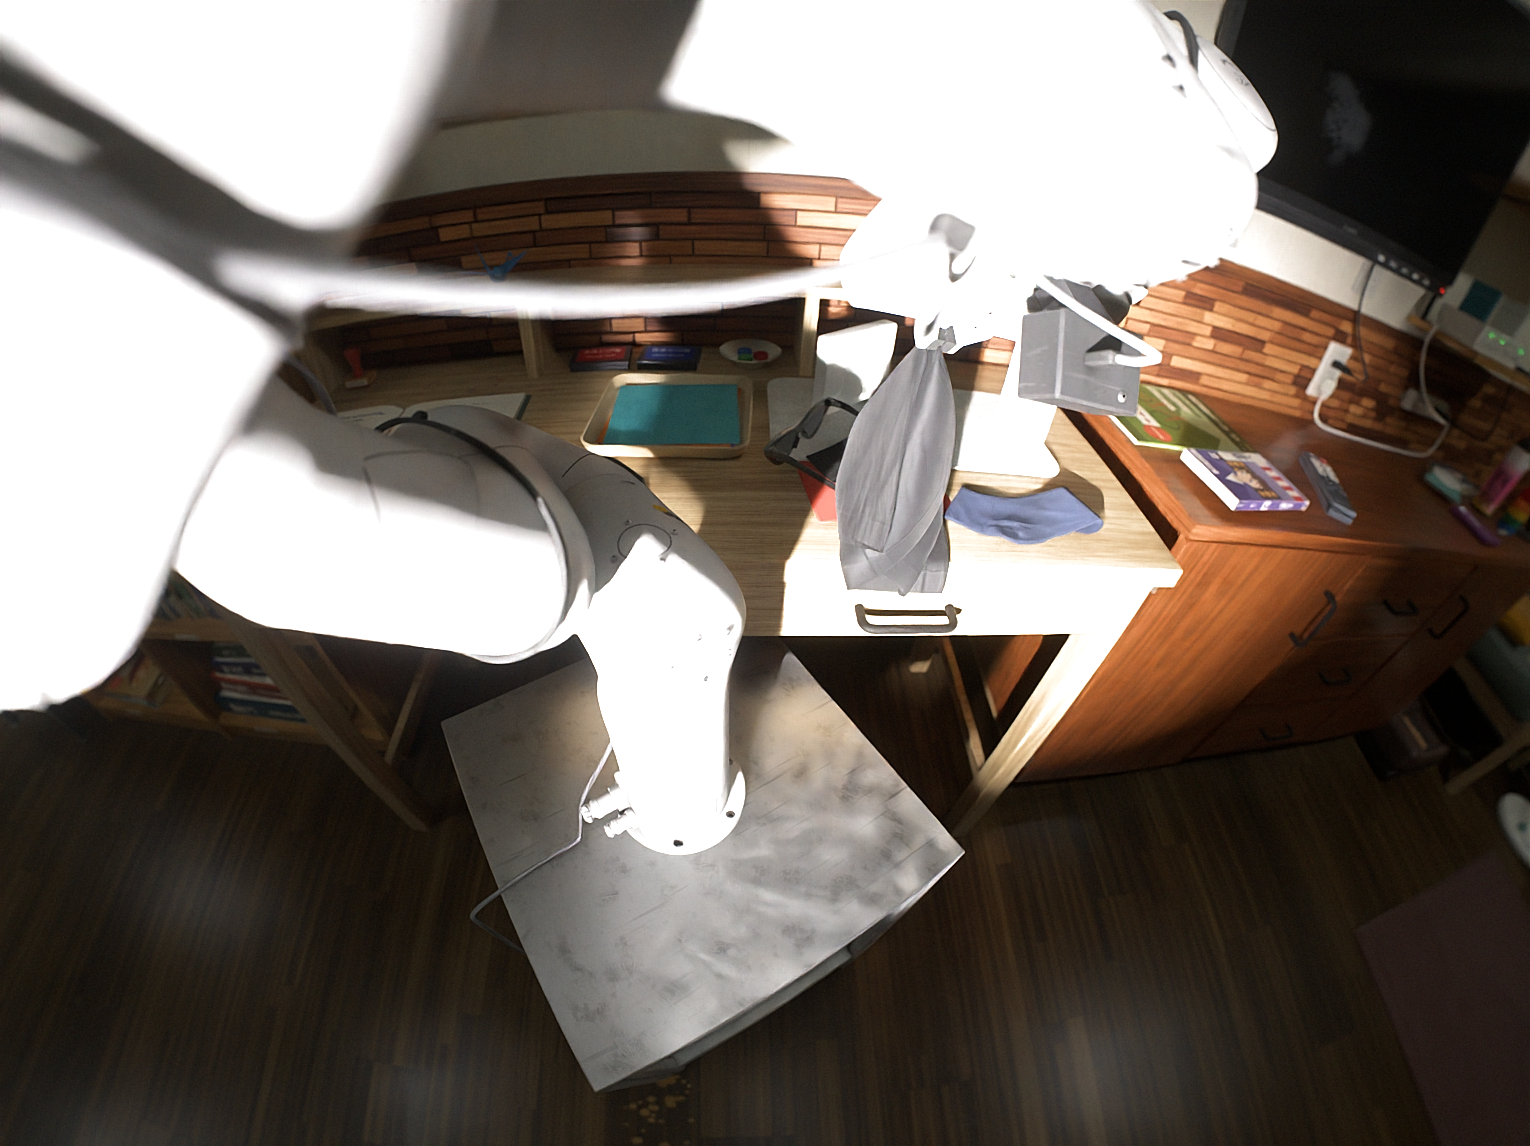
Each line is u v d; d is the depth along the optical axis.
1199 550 0.607
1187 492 0.623
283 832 0.974
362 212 0.056
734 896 0.477
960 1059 0.783
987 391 0.786
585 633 0.322
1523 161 0.442
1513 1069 0.537
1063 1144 0.663
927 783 1.158
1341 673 0.856
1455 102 0.385
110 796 0.939
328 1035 0.724
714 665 0.336
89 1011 0.617
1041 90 0.097
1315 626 0.690
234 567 0.152
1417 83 0.386
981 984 0.872
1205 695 0.859
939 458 0.445
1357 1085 0.619
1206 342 0.806
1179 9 0.448
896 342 0.843
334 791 1.057
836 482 0.538
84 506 0.055
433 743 1.165
